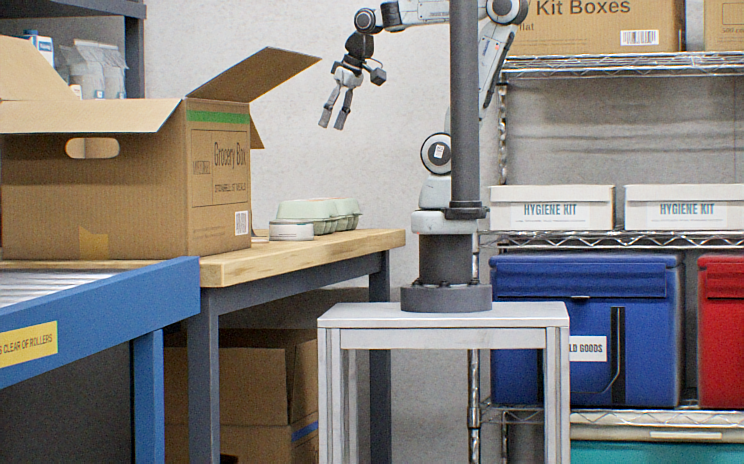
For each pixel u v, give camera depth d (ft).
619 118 14.450
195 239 10.529
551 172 14.573
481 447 14.761
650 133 14.406
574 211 13.403
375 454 14.399
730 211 13.170
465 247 12.114
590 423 13.143
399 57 14.788
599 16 13.223
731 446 13.027
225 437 13.077
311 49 14.932
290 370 14.367
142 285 9.254
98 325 8.692
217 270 10.118
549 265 13.307
